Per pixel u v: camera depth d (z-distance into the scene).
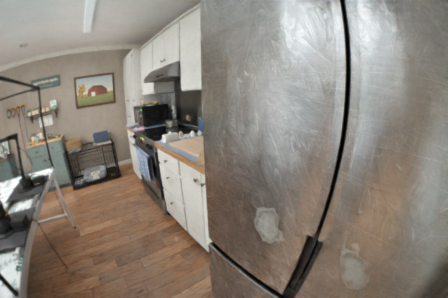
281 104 0.371
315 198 0.357
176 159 1.411
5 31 0.638
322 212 0.348
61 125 2.495
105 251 1.392
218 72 0.498
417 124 0.166
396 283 0.191
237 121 0.485
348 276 0.295
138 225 1.820
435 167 0.145
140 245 1.539
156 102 2.565
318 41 0.268
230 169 0.555
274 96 0.378
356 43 0.215
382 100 0.211
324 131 0.313
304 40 0.288
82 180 2.695
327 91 0.288
